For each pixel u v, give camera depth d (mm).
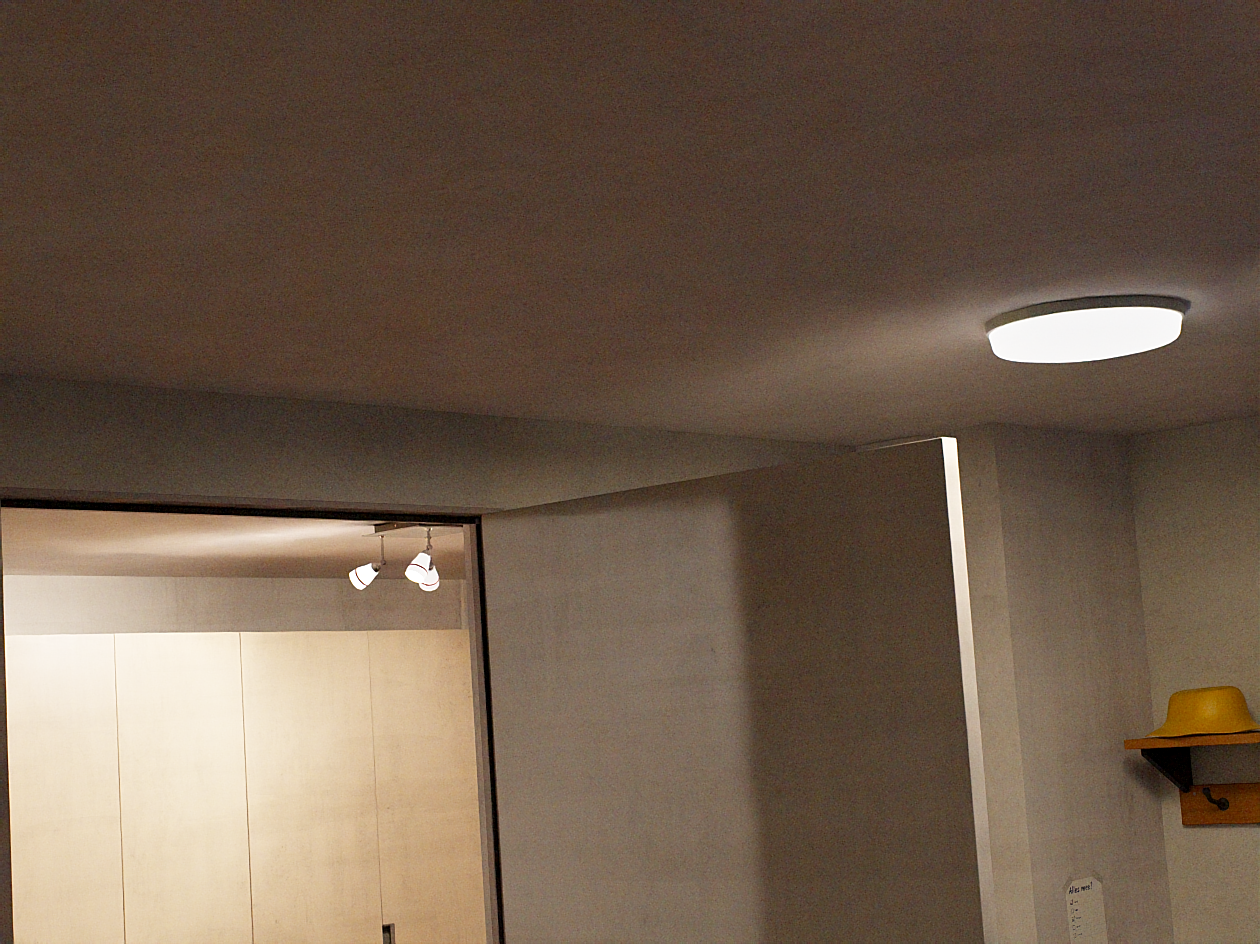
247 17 1842
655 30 1946
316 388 3715
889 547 3448
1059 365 3994
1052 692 4740
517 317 3213
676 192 2533
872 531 3471
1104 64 2138
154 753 6364
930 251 2945
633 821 3781
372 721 6976
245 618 7398
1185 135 2427
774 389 4057
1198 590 4966
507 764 3995
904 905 3395
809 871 3522
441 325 3235
